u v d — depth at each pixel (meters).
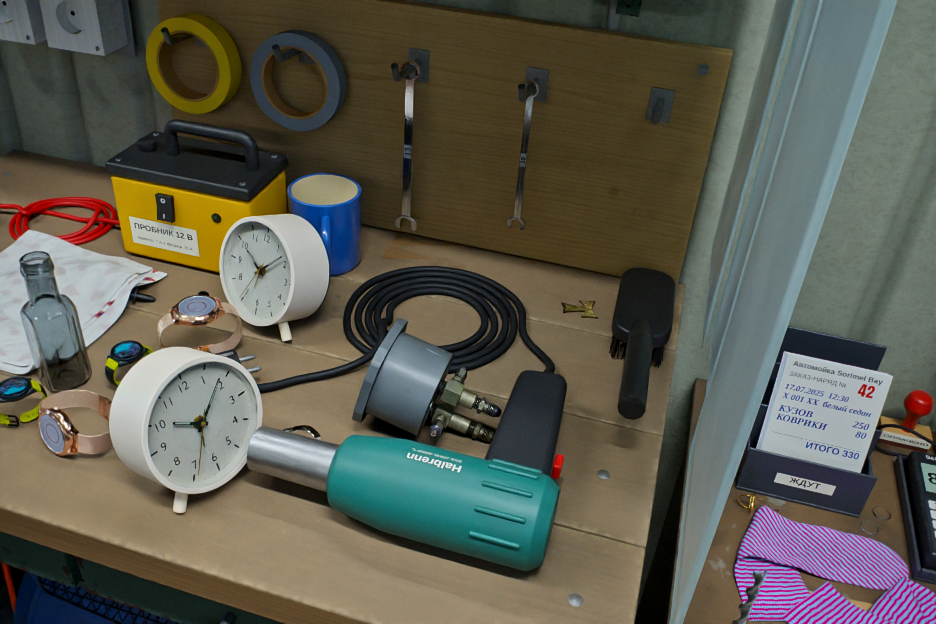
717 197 0.938
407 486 0.631
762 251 0.959
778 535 0.858
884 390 0.860
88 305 0.889
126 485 0.698
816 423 0.889
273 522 0.677
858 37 0.813
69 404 0.762
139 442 0.626
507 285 0.978
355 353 0.859
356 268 0.988
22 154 1.177
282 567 0.642
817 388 0.878
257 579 0.632
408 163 0.970
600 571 0.657
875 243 0.914
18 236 0.991
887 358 0.984
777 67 0.845
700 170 0.907
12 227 1.007
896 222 0.907
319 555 0.653
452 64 0.922
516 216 0.968
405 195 0.994
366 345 0.871
